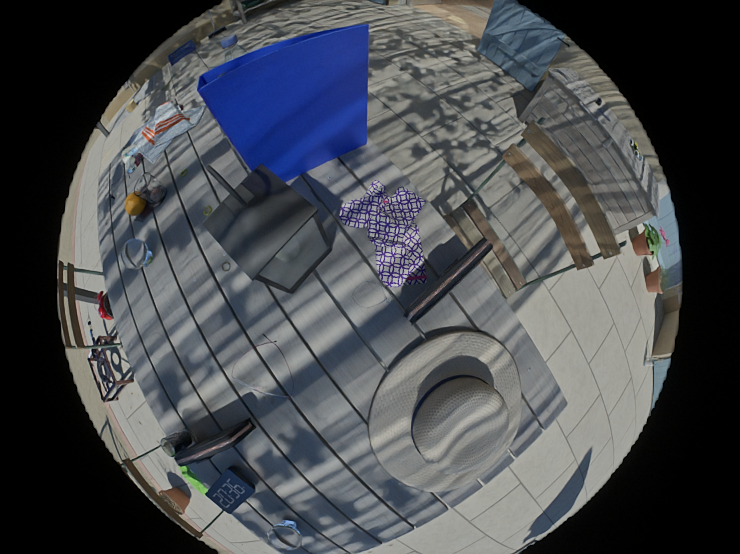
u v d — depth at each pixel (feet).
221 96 0.863
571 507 3.030
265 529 1.277
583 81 3.225
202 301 1.621
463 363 1.529
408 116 4.786
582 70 3.059
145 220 1.735
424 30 5.659
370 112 4.785
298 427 1.484
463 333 1.549
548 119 4.166
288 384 1.537
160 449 3.389
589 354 3.924
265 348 1.576
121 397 3.535
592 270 4.255
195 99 2.014
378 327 1.616
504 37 4.233
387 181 1.802
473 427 1.204
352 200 1.755
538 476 3.445
